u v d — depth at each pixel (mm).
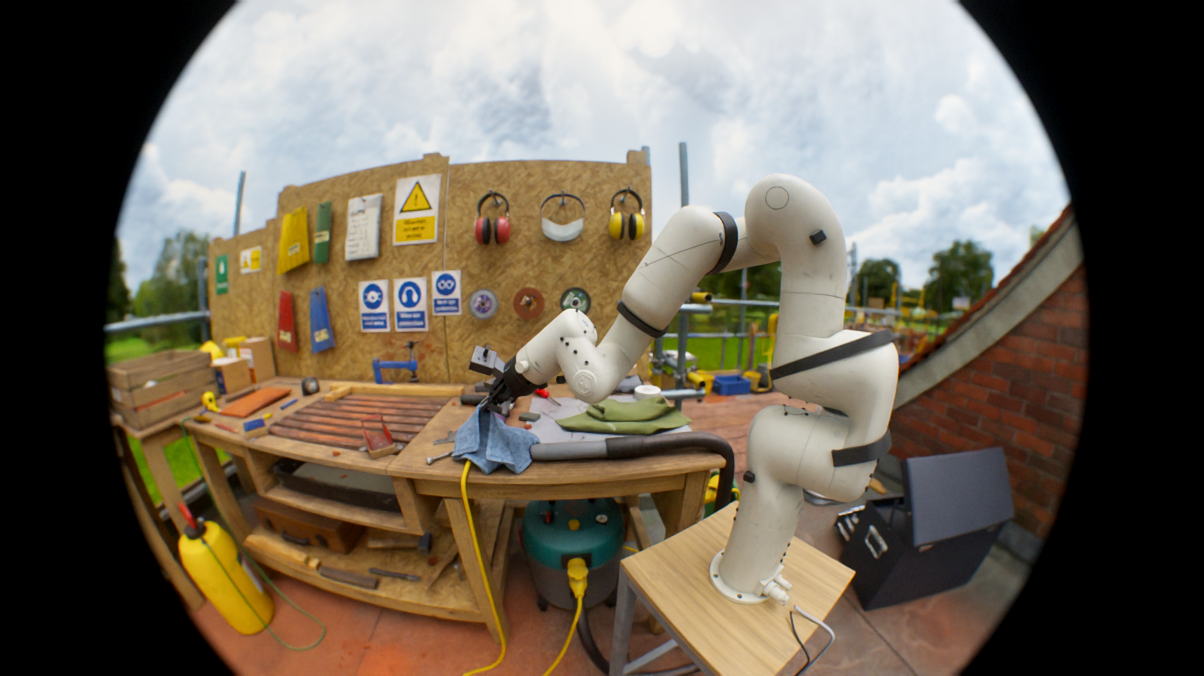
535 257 1064
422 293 1027
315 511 503
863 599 624
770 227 290
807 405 2806
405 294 1018
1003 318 625
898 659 336
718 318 26058
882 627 486
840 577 310
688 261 360
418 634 632
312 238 916
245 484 938
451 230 1007
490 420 573
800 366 286
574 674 585
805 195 252
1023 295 505
